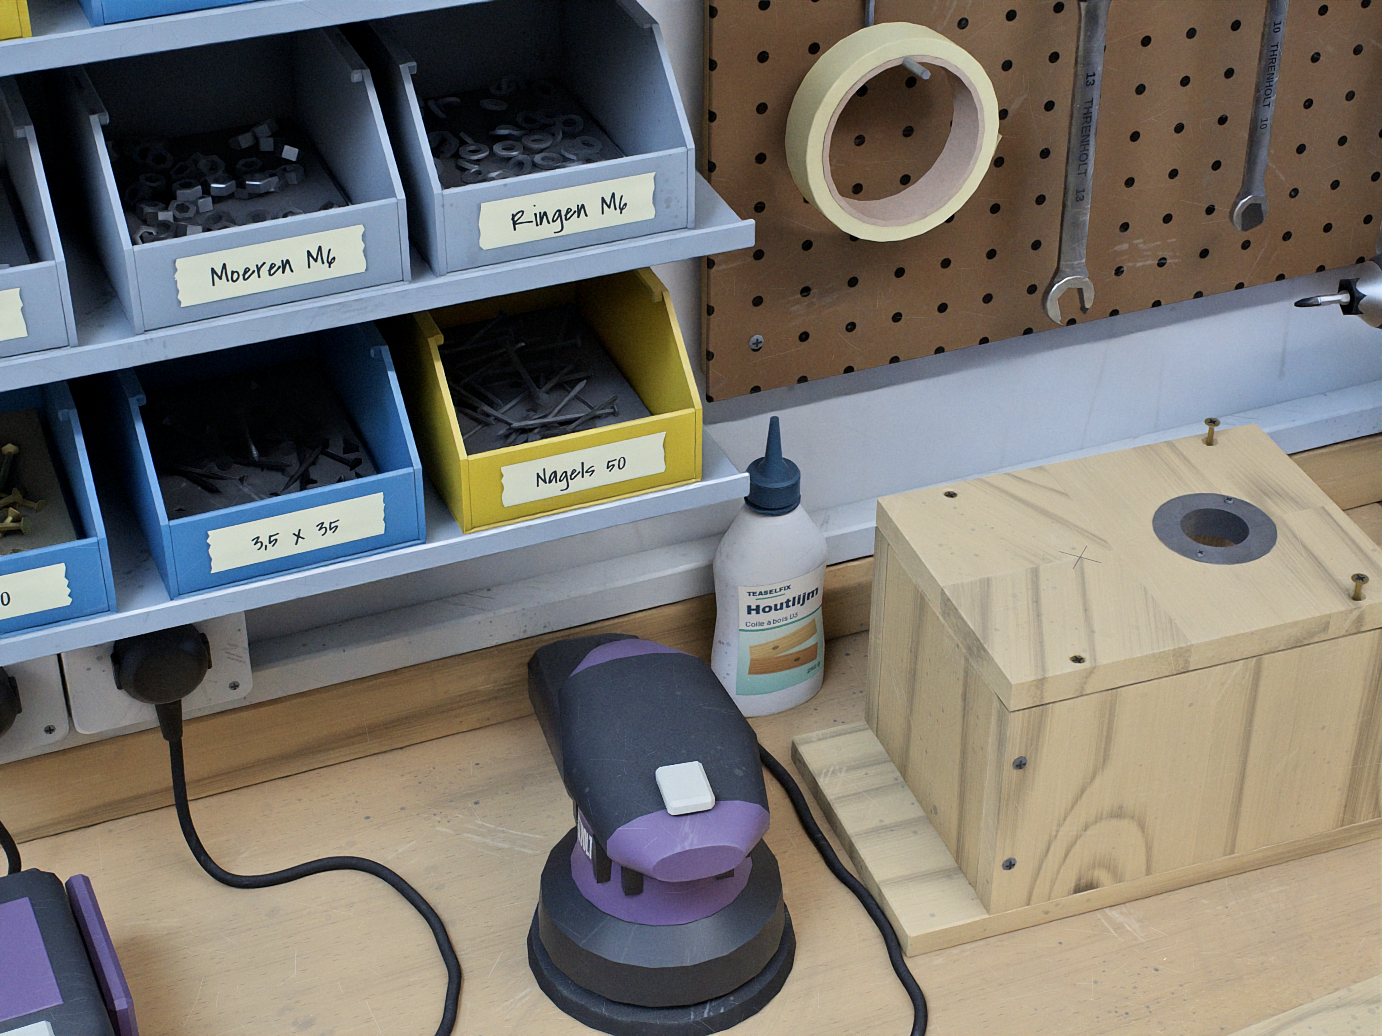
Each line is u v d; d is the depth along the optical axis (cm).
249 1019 109.9
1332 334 138.2
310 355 110.6
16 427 104.6
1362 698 113.9
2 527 97.3
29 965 99.0
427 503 102.9
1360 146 128.2
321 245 91.0
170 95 101.4
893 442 129.9
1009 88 117.5
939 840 117.6
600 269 95.4
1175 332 133.5
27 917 101.2
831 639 133.0
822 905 116.1
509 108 104.5
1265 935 114.6
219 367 109.1
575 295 114.3
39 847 119.1
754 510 121.4
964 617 109.6
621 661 110.2
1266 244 129.3
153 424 105.5
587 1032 109.3
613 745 105.6
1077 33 113.6
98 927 103.6
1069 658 107.3
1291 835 117.6
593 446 100.8
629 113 100.4
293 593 98.0
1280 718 112.8
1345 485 142.0
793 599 123.9
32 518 99.0
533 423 104.0
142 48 83.5
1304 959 113.3
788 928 113.3
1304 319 136.7
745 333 119.3
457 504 100.7
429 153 92.0
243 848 119.1
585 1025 109.7
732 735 106.6
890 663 119.8
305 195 97.6
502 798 122.2
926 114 116.5
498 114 104.0
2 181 97.8
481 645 123.3
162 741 119.1
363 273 92.3
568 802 122.0
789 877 117.6
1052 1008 110.7
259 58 102.1
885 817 118.9
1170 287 128.3
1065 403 133.2
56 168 101.7
